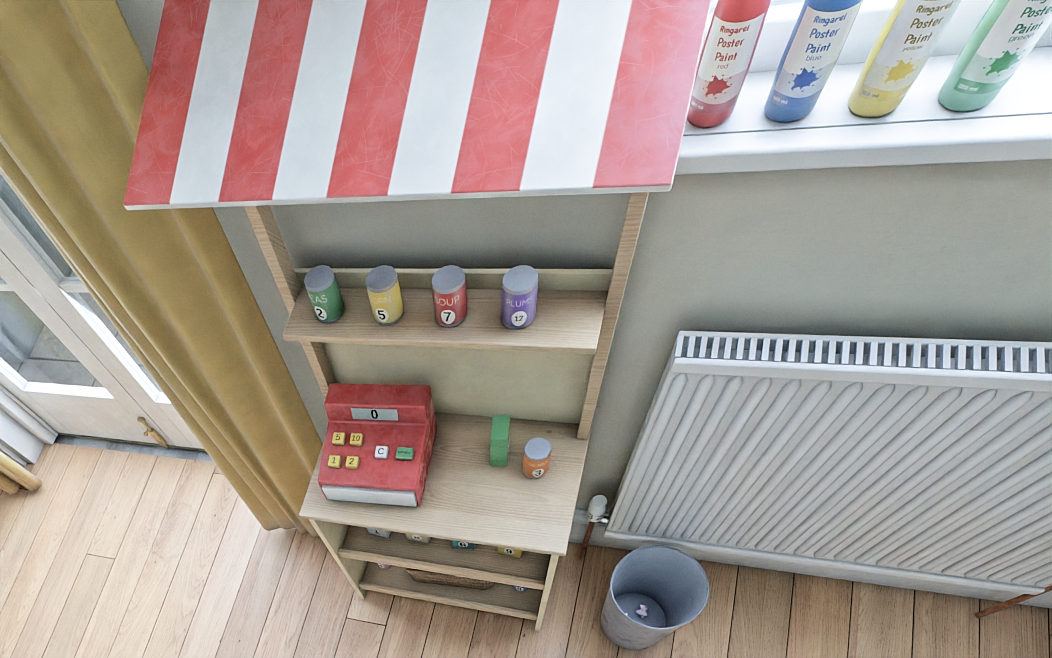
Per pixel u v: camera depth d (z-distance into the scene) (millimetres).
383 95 546
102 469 2148
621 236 716
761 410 905
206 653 1802
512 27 513
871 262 733
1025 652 1306
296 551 1840
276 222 911
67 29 645
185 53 617
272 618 1785
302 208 876
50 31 642
